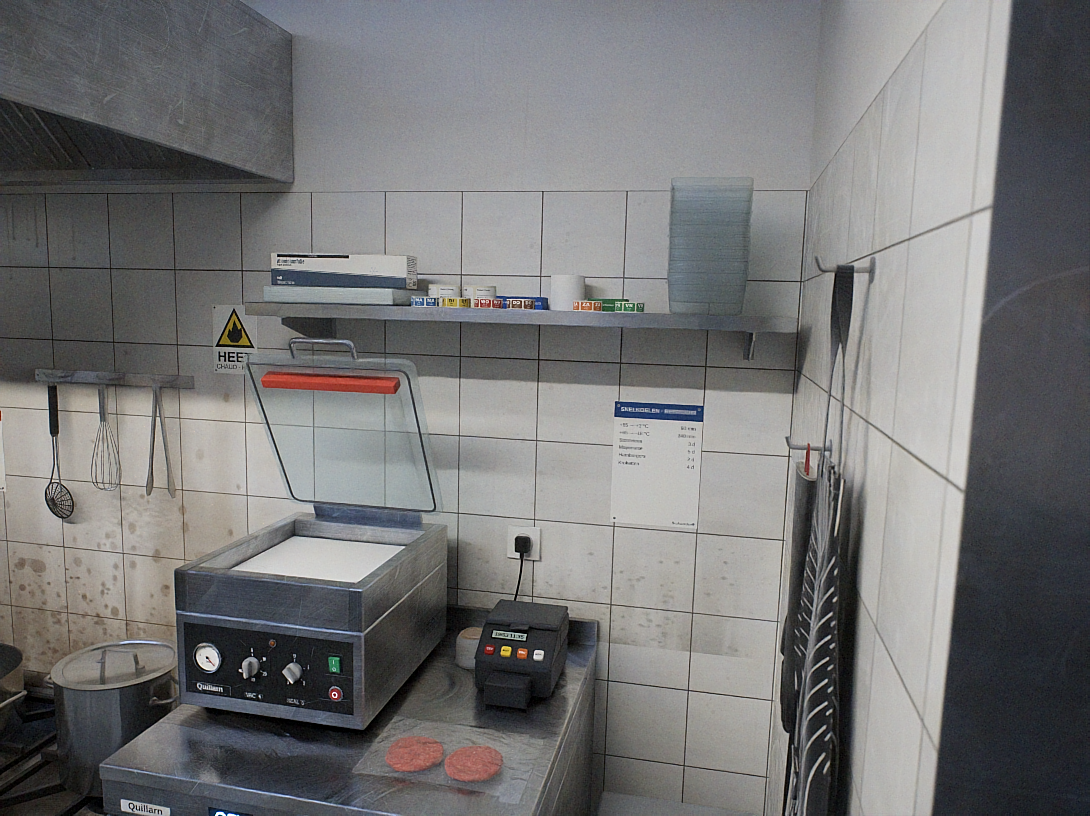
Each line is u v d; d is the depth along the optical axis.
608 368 1.890
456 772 1.373
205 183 2.032
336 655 1.481
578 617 1.983
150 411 2.169
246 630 1.518
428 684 1.730
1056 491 0.542
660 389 1.871
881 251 0.908
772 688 1.902
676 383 1.861
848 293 0.945
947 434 0.612
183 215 2.075
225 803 1.355
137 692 1.810
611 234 1.850
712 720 1.943
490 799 1.330
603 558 1.951
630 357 1.876
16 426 2.269
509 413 1.955
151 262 2.112
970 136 0.593
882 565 0.813
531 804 1.320
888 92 0.915
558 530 1.966
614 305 1.772
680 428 1.871
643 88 1.795
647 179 1.818
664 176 1.809
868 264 0.985
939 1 0.704
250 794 1.336
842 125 1.280
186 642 1.550
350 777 1.380
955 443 0.590
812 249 1.622
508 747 1.490
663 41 1.773
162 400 2.157
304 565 1.703
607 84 1.810
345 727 1.501
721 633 1.912
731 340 1.823
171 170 1.984
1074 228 0.520
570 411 1.922
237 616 1.520
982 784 0.577
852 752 0.912
